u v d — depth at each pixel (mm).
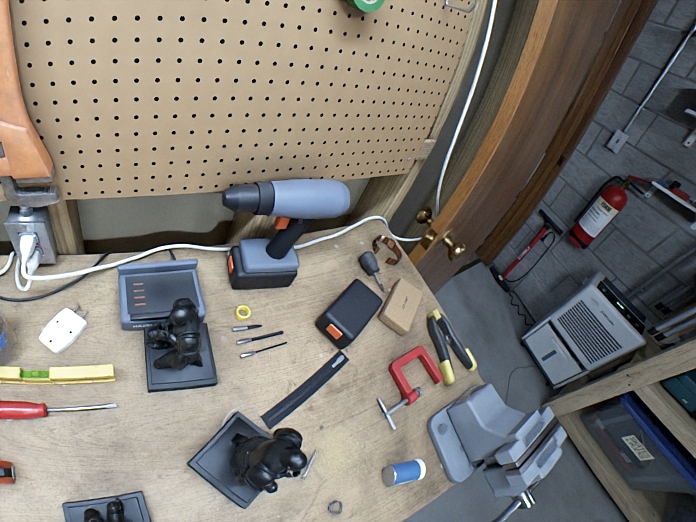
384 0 307
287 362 420
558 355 601
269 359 428
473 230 676
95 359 431
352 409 336
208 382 386
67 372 377
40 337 443
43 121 393
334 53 377
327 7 339
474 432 206
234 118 422
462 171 722
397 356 393
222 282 556
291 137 453
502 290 1189
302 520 210
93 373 379
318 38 364
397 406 310
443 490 179
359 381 372
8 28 296
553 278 874
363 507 202
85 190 468
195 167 465
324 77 398
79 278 542
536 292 975
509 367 790
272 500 243
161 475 287
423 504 174
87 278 557
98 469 291
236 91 399
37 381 376
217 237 797
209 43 358
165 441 329
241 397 380
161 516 237
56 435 326
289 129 443
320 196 421
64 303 510
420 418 288
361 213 780
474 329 1049
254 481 195
